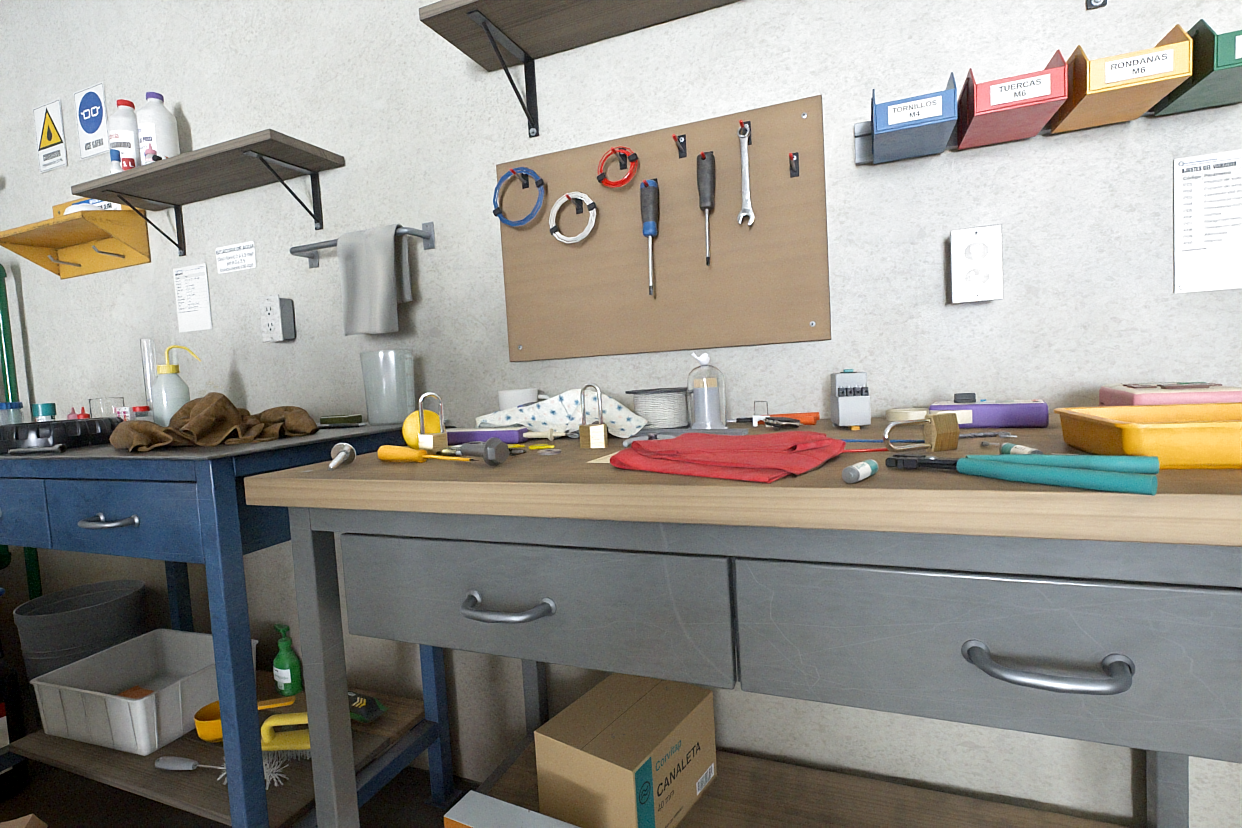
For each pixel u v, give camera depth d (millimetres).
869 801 1032
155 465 976
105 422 1254
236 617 956
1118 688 439
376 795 1442
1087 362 948
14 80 1953
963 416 834
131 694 1516
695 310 1156
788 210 1079
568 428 998
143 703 1274
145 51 1708
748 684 583
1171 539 427
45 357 2008
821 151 1051
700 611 595
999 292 940
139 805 1456
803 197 1068
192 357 1734
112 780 1218
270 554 1676
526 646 675
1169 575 453
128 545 1023
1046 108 815
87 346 1917
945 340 1019
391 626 748
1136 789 967
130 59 1735
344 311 1386
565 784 985
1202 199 878
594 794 950
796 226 1076
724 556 590
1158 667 461
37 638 1596
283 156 1386
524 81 1274
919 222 1019
